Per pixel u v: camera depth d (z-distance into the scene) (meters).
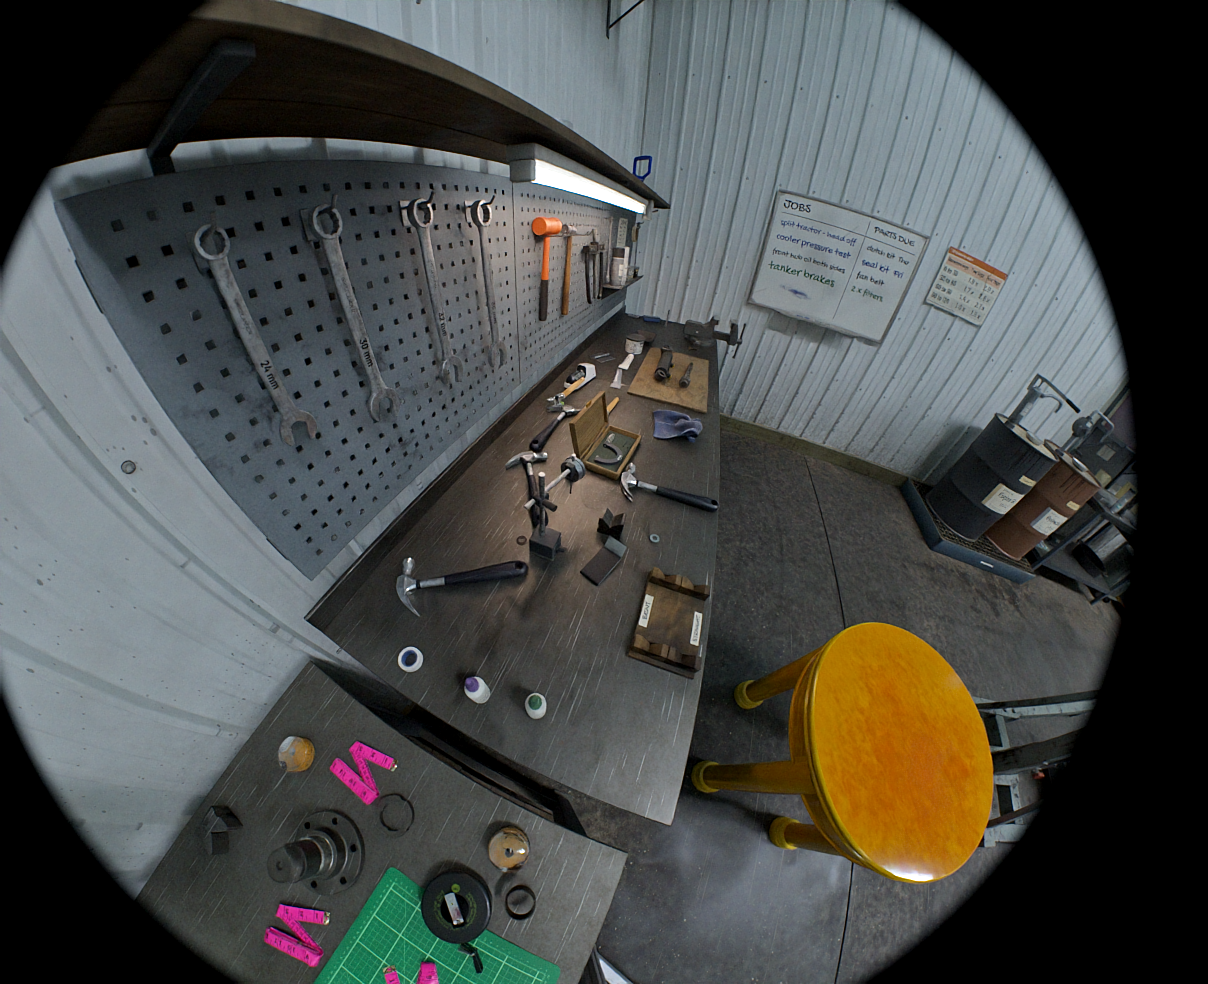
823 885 0.593
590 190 0.688
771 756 0.987
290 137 0.266
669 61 1.196
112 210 0.126
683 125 1.433
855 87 0.871
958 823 0.285
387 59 0.149
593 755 0.422
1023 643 1.049
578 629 0.578
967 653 1.121
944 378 1.578
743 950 0.494
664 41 1.117
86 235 0.116
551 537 0.671
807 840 0.621
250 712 0.447
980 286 1.113
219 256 0.218
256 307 0.299
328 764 0.403
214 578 0.361
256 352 0.292
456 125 0.336
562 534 0.745
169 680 0.303
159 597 0.291
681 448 1.008
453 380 0.724
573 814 0.654
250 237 0.258
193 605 0.341
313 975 0.164
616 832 0.845
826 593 1.529
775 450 2.538
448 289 0.605
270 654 0.486
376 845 0.327
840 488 2.193
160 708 0.279
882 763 0.434
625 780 0.394
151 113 0.095
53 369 0.142
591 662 0.533
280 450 0.392
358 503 0.564
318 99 0.185
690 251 1.969
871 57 0.713
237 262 0.273
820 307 1.781
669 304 2.282
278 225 0.281
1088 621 0.956
